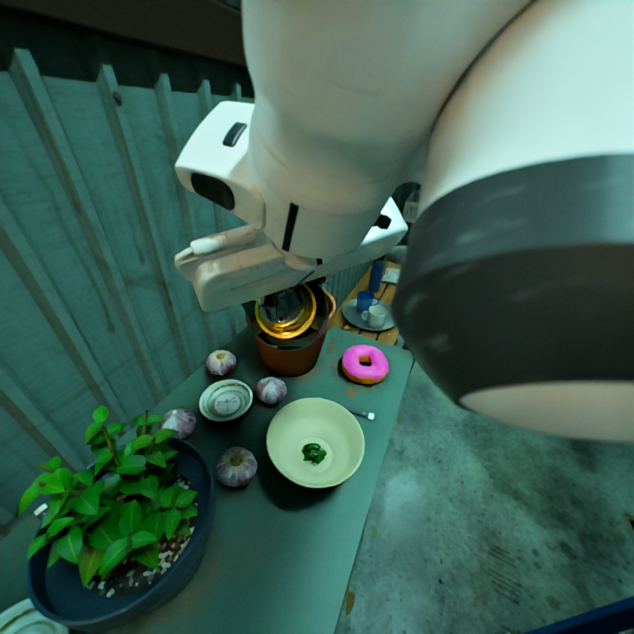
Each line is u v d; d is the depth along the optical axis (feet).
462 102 0.322
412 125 0.357
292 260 0.756
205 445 1.605
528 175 0.215
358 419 1.785
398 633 3.007
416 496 4.048
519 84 0.261
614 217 0.171
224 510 1.354
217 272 0.688
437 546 3.599
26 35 1.055
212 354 1.936
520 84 0.260
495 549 3.613
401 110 0.329
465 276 0.223
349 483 1.476
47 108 1.118
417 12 0.251
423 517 3.843
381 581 3.310
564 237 0.179
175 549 1.005
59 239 1.296
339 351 2.278
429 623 3.076
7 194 1.116
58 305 1.333
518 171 0.222
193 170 0.568
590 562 3.582
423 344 0.292
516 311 0.202
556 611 3.222
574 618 2.206
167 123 1.557
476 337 0.230
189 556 0.901
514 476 4.345
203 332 2.373
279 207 0.515
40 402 1.429
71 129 1.227
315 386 1.982
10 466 1.405
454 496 4.073
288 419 1.610
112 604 0.888
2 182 1.096
